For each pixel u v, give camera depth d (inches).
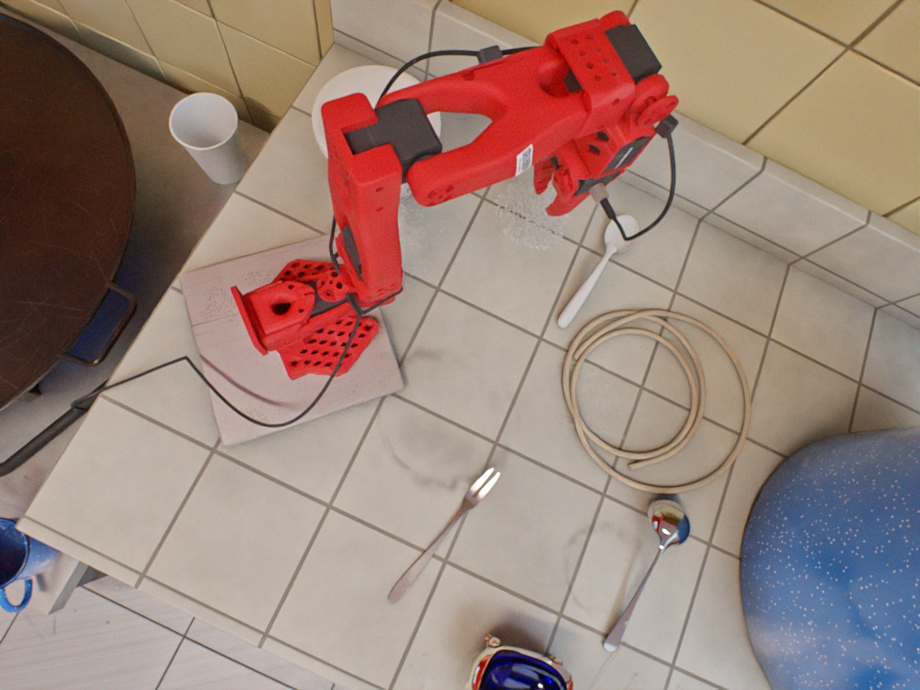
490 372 19.84
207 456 17.85
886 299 21.95
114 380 18.05
